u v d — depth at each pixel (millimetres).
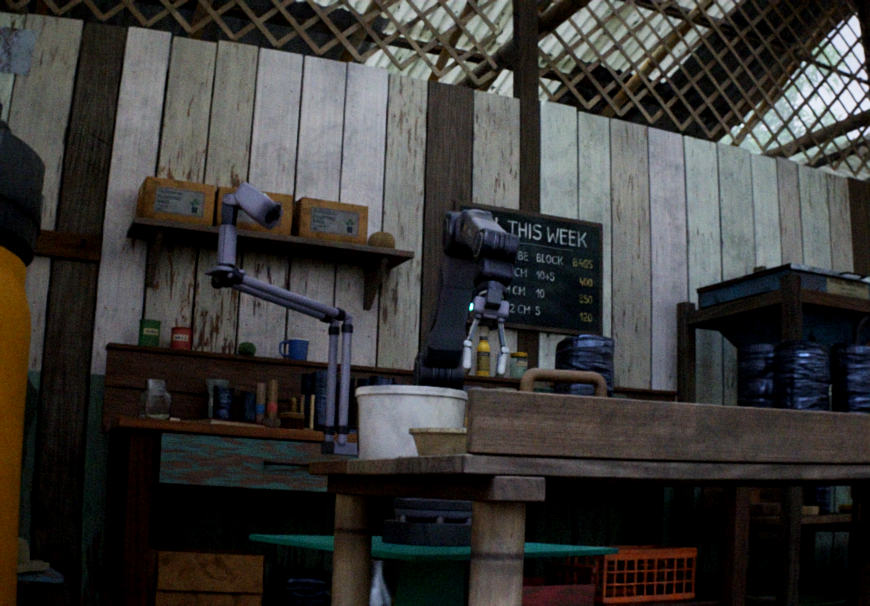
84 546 3263
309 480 2876
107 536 3182
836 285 3707
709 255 4382
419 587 1970
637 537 4036
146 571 2695
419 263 3860
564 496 3939
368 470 1338
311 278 3697
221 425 2802
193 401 3334
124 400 3251
